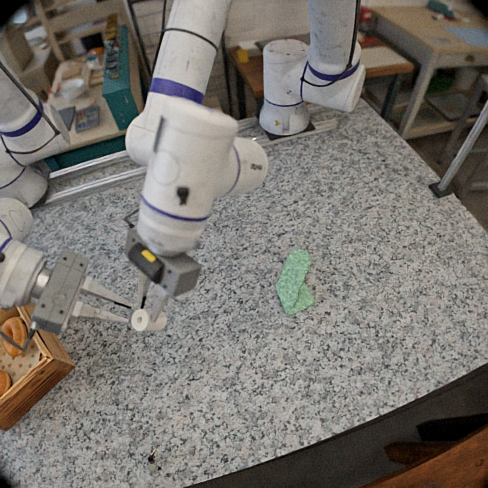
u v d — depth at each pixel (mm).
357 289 787
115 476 582
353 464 1225
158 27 1686
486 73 2267
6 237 408
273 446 605
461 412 1291
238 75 2019
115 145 1486
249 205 970
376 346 704
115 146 1490
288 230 906
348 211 931
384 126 1156
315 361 696
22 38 1878
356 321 741
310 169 1043
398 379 659
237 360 708
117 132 1385
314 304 768
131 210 991
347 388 658
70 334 766
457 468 579
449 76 2318
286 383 673
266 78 969
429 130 2101
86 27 1916
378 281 796
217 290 812
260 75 1660
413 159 1045
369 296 774
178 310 787
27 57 1947
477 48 1528
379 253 842
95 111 1479
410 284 784
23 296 400
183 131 333
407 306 752
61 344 747
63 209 1018
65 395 680
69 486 568
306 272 799
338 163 1051
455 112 2185
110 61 1266
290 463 1248
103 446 616
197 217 396
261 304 782
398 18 1744
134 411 657
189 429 632
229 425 633
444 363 667
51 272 442
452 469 580
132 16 1546
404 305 754
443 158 2146
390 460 1202
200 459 598
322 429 616
